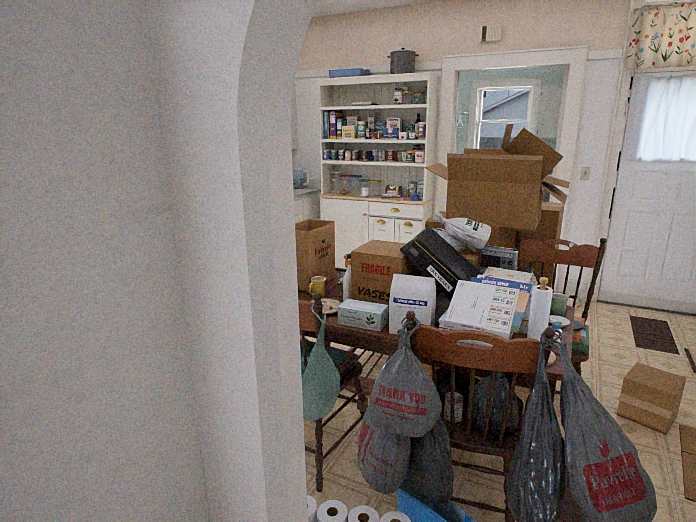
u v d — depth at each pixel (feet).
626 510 4.254
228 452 3.284
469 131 23.699
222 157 2.585
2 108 1.986
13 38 1.989
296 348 3.346
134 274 2.705
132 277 2.695
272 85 2.658
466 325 6.068
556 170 14.149
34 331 2.229
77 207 2.344
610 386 9.618
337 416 8.746
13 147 2.044
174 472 3.208
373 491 6.957
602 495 4.301
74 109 2.266
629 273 13.496
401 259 6.976
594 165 13.164
